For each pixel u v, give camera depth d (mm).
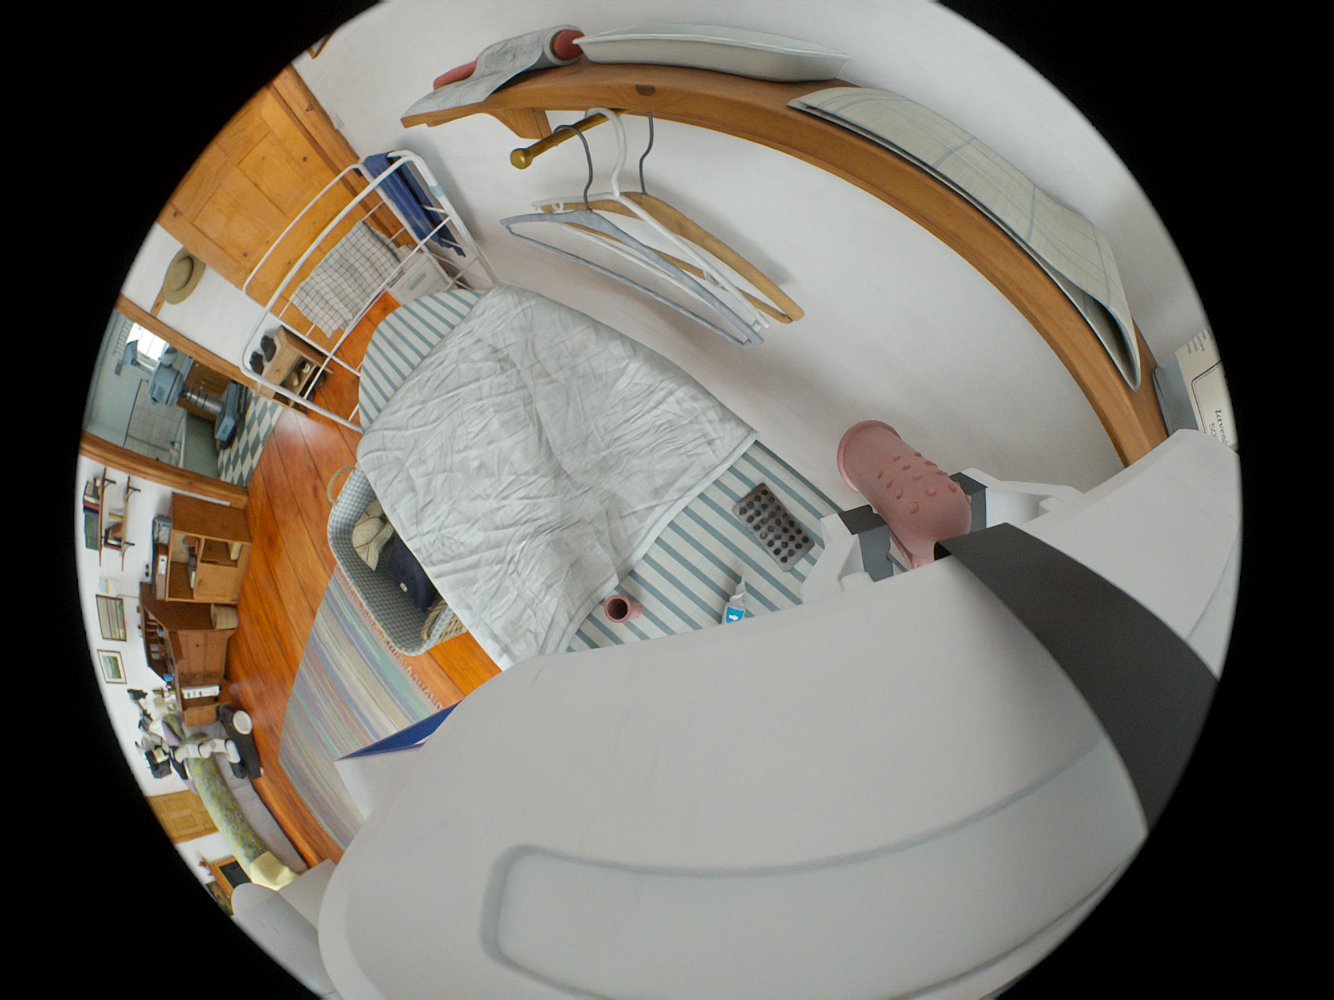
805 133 87
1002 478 323
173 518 715
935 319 253
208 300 524
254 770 1073
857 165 87
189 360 1065
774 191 255
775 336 473
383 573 750
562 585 377
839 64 72
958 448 360
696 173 285
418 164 363
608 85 99
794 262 329
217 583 1178
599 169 348
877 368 377
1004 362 218
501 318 438
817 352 438
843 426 535
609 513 385
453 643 1245
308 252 304
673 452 389
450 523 400
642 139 266
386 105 243
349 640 1279
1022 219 57
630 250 500
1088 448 174
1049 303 67
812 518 370
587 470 395
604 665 55
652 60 97
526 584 381
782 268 349
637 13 82
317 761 1191
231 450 1666
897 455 77
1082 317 57
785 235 301
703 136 229
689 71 96
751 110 88
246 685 1314
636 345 415
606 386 406
